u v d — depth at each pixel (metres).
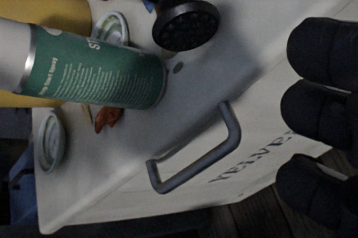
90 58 0.290
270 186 0.756
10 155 4.452
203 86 0.300
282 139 0.478
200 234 0.864
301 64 0.087
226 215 0.820
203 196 0.622
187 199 0.602
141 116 0.361
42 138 0.526
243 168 0.544
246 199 0.791
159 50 0.367
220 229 0.820
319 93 0.102
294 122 0.105
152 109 0.349
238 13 0.291
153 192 0.496
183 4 0.267
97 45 0.305
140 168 0.359
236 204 0.808
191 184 0.523
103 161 0.396
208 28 0.290
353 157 0.092
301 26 0.091
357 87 0.076
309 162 0.111
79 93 0.288
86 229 0.645
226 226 0.809
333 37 0.081
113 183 0.378
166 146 0.331
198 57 0.316
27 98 0.474
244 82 0.275
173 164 0.418
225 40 0.294
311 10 0.236
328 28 0.083
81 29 0.501
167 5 0.279
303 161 0.111
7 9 0.421
